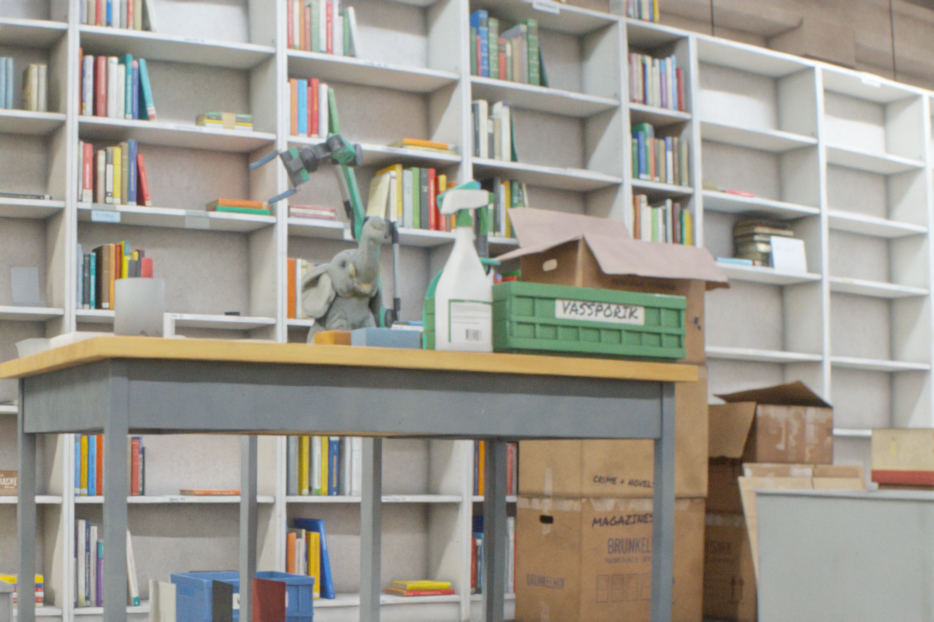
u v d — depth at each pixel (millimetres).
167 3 5060
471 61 5243
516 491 5428
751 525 4915
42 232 4926
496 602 2987
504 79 5298
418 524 5478
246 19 5170
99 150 4989
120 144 4790
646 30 5553
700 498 4994
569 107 5543
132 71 4808
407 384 2257
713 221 5971
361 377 2228
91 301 4755
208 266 5145
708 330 5971
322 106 5040
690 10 6534
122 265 4793
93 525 4794
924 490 2276
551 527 4956
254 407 2166
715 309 5983
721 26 6743
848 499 1992
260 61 5049
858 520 1973
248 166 5188
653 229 5566
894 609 1907
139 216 4864
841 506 2007
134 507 5074
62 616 4723
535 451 5069
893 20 6825
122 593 2096
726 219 5998
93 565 4797
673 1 6421
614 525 4846
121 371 2086
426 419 2271
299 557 5048
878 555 1936
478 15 5272
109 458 2084
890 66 7139
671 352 2421
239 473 5210
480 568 5322
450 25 5257
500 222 5327
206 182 5133
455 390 2289
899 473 2328
